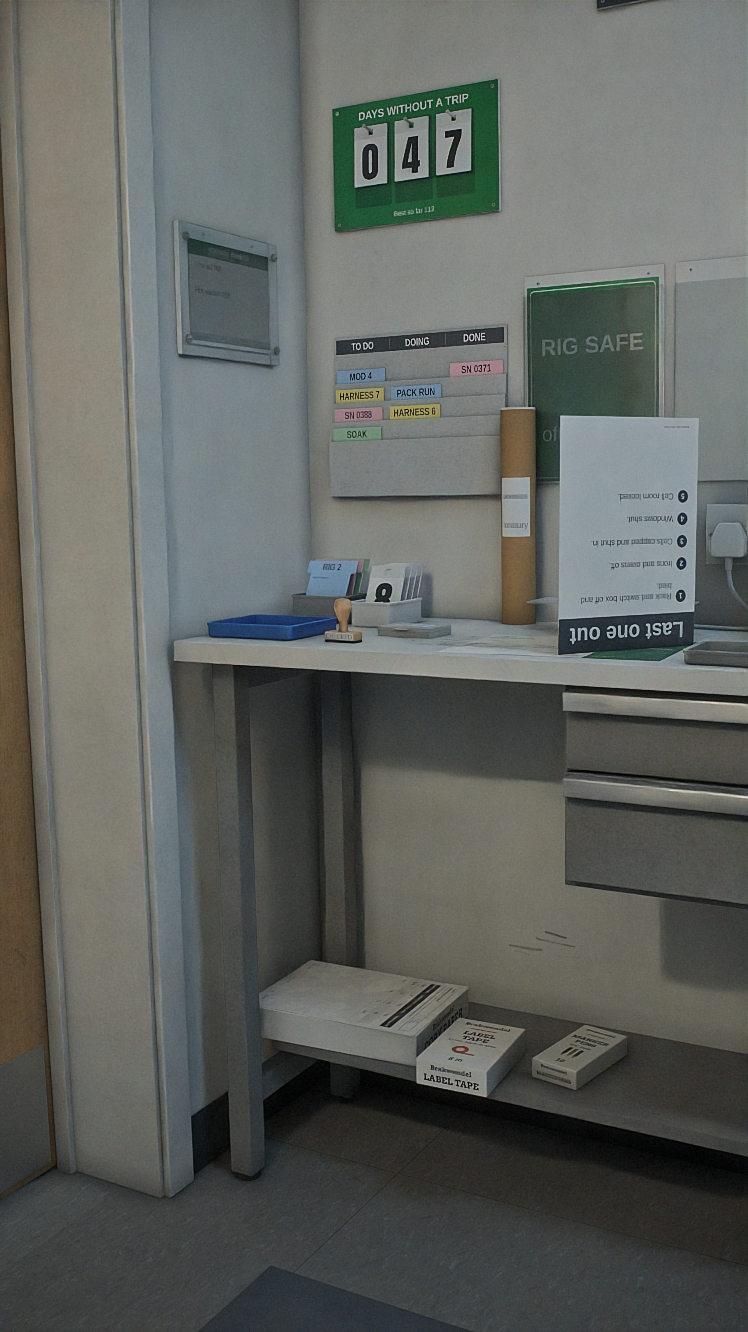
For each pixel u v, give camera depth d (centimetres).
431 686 218.1
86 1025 200.9
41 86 182.0
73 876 198.1
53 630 193.7
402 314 211.9
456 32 201.0
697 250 187.2
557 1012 214.1
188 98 190.4
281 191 212.7
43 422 189.6
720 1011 200.1
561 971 212.8
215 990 208.0
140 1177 199.5
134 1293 173.9
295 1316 168.1
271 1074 206.1
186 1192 199.7
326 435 221.9
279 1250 183.8
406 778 222.7
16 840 196.1
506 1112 221.0
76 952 199.9
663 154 187.8
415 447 211.1
